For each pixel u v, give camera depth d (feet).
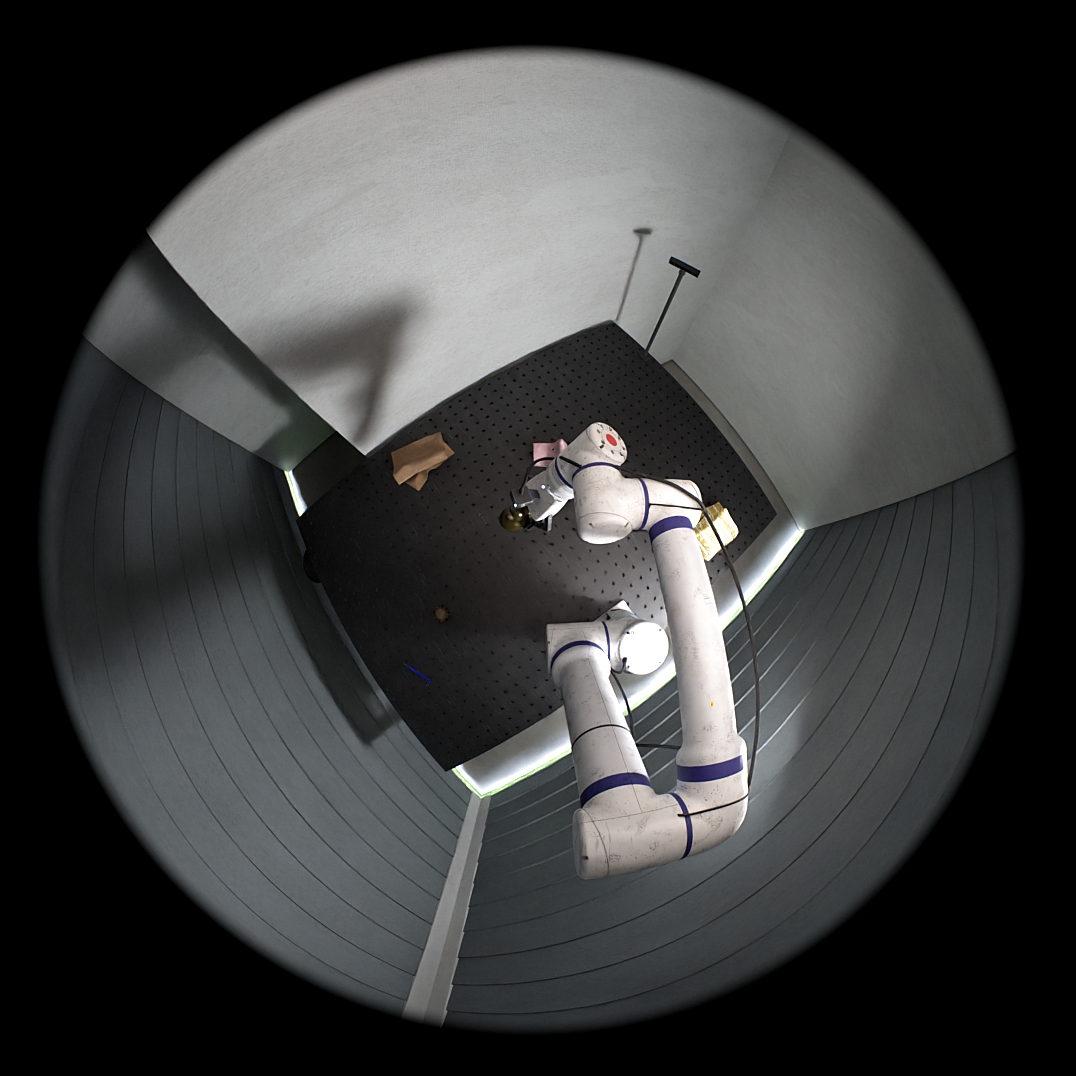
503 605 3.673
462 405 4.107
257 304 1.237
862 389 3.042
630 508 1.735
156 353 1.513
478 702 3.473
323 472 7.096
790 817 1.389
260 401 4.623
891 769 0.717
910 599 1.888
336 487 3.910
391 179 0.961
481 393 4.140
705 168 1.359
